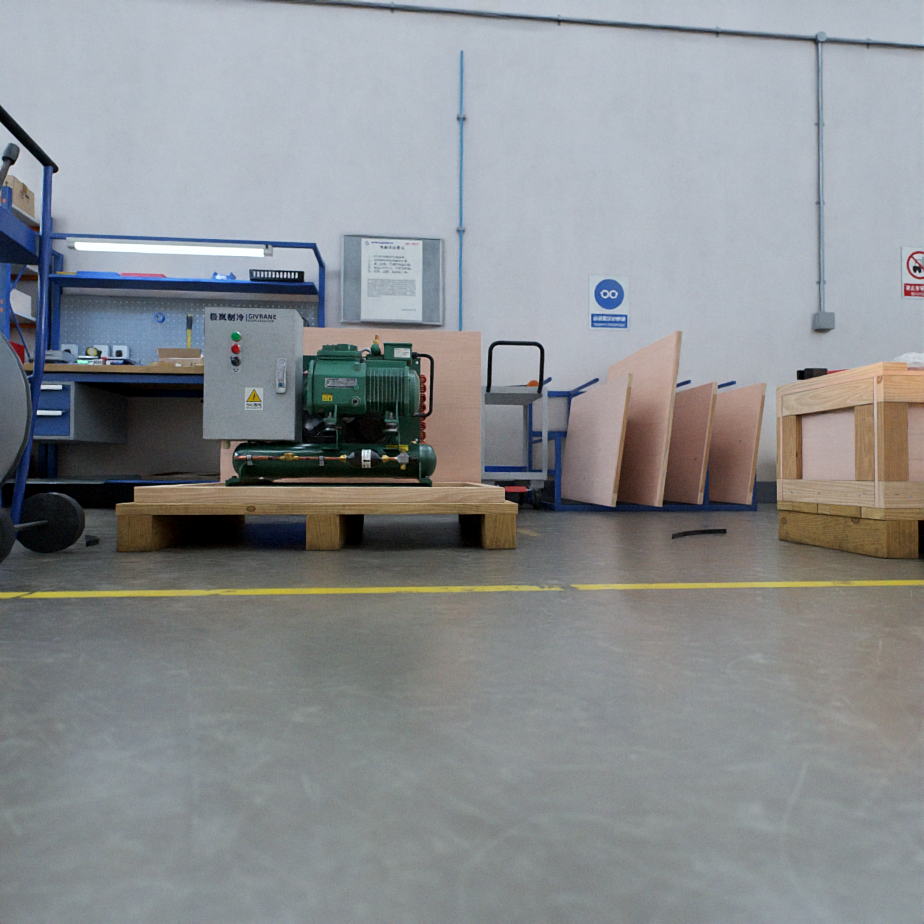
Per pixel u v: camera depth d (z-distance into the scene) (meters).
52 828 0.371
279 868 0.335
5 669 0.667
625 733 0.510
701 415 3.545
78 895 0.313
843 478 1.741
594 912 0.302
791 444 1.943
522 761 0.459
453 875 0.329
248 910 0.302
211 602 1.012
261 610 0.955
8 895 0.312
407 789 0.418
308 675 0.651
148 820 0.380
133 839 0.360
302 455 1.933
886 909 0.305
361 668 0.675
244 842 0.358
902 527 1.566
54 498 1.609
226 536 2.036
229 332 1.915
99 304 4.006
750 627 0.862
